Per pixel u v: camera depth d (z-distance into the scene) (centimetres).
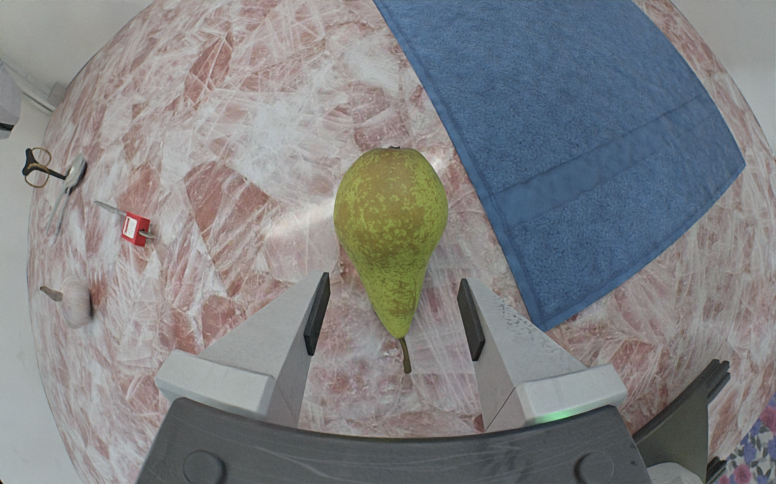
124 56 29.1
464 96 19.0
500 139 17.8
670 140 16.5
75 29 25.7
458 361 14.6
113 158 22.4
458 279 16.0
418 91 19.9
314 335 8.2
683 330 12.7
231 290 17.0
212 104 22.0
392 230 11.6
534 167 17.0
